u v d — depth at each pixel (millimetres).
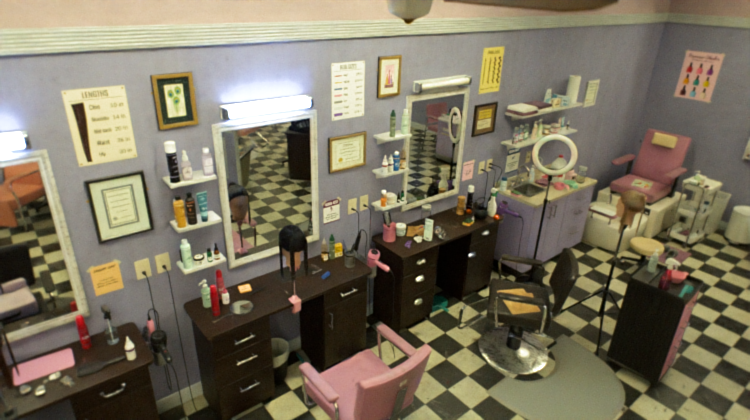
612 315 4595
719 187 5645
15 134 2327
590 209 5774
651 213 5875
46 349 2784
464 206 4590
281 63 3095
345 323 3730
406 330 4310
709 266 5473
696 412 3557
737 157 6027
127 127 2649
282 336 3918
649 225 5929
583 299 4390
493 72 4447
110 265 2848
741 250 5838
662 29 6308
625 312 3731
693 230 6046
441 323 4414
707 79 6073
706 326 4482
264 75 3050
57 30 2289
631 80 6249
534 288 4030
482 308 4637
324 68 3307
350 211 3910
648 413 3536
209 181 3062
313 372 2757
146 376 2792
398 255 3897
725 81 5934
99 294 2865
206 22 2722
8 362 2679
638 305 3640
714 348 4206
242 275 3467
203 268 3076
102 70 2483
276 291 3389
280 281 3498
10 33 2182
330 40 3262
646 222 5827
